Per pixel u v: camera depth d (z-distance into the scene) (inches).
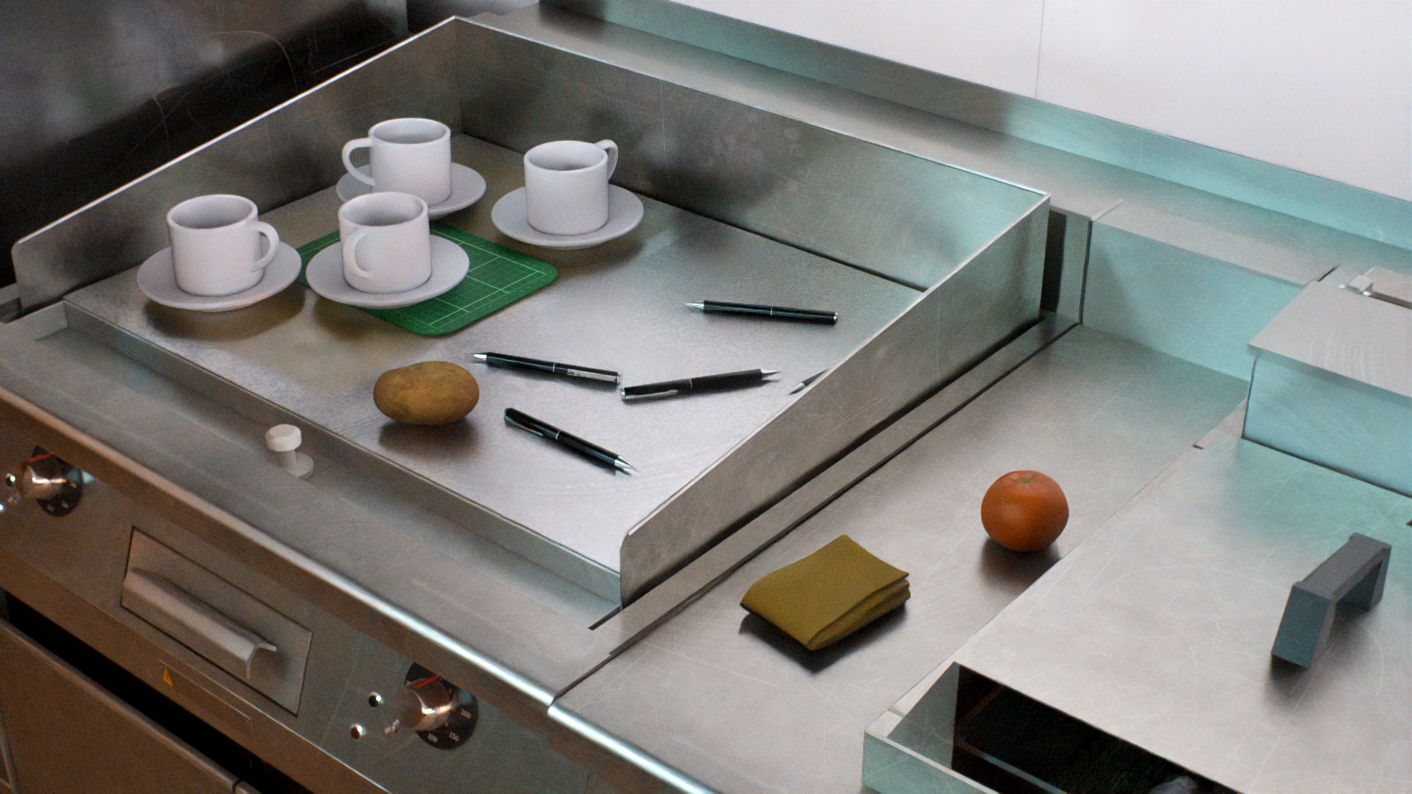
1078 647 43.90
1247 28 65.43
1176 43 67.38
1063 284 67.25
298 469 61.09
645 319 68.28
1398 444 53.15
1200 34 66.65
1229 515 51.07
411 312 68.46
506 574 56.62
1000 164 69.51
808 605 51.81
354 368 65.12
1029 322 67.19
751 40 79.54
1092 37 69.45
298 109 75.91
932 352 62.27
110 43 71.53
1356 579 44.89
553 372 64.77
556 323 68.00
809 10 77.28
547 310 68.86
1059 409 62.16
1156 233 64.46
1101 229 65.11
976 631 51.96
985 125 73.69
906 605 52.98
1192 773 40.87
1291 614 44.14
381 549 55.09
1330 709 42.39
